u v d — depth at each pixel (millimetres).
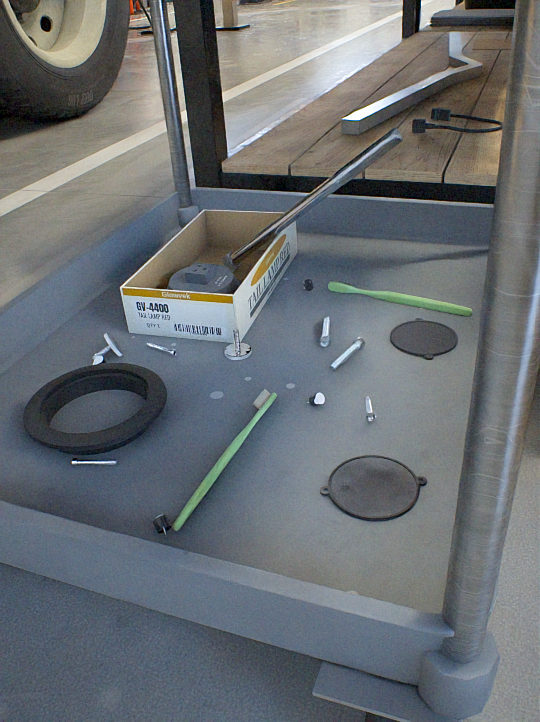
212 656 560
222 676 543
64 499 532
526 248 223
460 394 622
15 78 2247
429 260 886
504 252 229
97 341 753
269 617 400
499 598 591
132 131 2346
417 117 1381
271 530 491
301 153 1186
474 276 836
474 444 278
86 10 2652
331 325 750
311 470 544
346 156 1149
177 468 557
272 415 612
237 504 516
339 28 5114
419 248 923
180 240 871
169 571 411
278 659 554
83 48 2616
